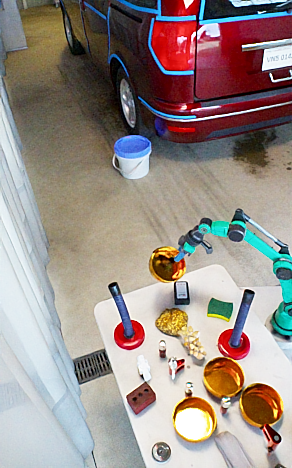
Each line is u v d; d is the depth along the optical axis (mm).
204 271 1491
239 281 2364
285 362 1198
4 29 5709
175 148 3528
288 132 3658
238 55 2534
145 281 2401
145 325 1326
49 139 3768
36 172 3352
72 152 3565
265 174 3170
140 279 2415
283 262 1161
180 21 2359
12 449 1704
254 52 2589
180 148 3524
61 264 2539
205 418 1084
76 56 5548
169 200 2976
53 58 5543
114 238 2696
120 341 1256
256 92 2891
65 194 3097
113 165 3370
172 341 1275
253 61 2631
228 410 1099
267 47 2544
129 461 1651
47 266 2532
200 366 1205
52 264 2543
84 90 4607
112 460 1657
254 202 2912
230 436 1012
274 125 3099
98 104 4296
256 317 1327
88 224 2817
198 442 1014
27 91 4688
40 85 4805
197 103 2704
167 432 1062
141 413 1105
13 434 1754
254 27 2451
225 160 3347
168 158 3410
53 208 2973
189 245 1216
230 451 981
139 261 2527
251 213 2821
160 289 1438
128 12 2746
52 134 3840
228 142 3565
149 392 1101
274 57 2655
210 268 1501
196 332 1199
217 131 2926
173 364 1139
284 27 2514
